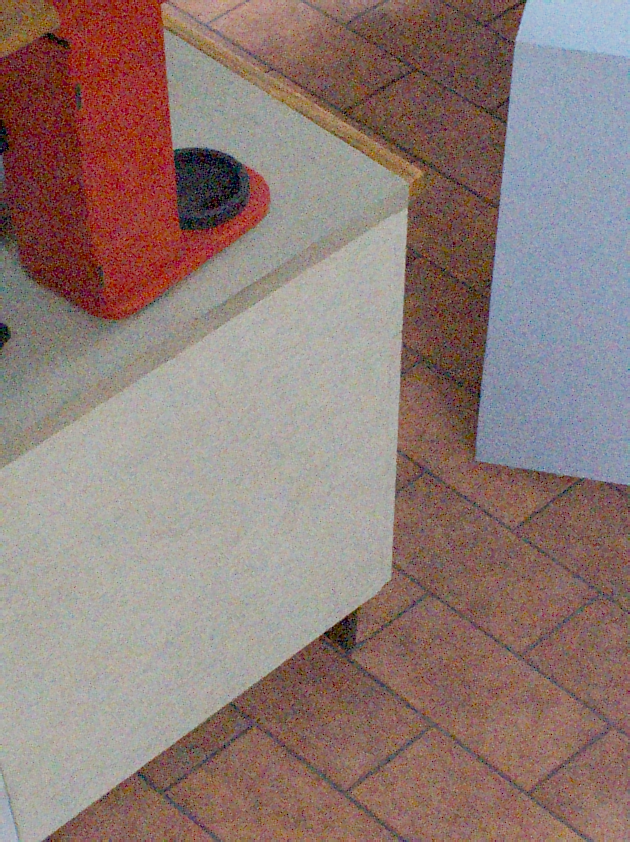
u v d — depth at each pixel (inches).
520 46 100.94
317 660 119.88
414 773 115.72
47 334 88.03
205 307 88.88
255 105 95.79
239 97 96.09
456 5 151.32
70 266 86.53
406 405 130.43
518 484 126.96
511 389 121.20
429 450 128.44
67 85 77.63
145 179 84.21
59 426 86.63
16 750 101.25
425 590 122.69
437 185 141.16
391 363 102.46
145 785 115.31
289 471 102.17
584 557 123.91
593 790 115.11
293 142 94.44
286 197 92.51
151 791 115.10
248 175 91.16
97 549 94.70
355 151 94.12
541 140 105.48
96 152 80.84
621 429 122.14
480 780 115.46
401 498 126.37
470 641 120.59
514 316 116.22
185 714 111.10
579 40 100.77
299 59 148.14
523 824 113.93
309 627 114.65
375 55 148.37
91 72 77.79
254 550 104.83
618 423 121.76
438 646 120.40
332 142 94.44
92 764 107.51
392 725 117.45
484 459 126.86
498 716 117.77
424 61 148.02
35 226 86.17
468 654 120.09
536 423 123.20
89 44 76.76
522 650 120.28
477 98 145.88
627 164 105.64
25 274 89.95
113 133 80.92
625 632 120.93
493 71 147.42
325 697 118.48
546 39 100.81
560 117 104.02
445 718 117.70
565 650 120.24
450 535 124.82
